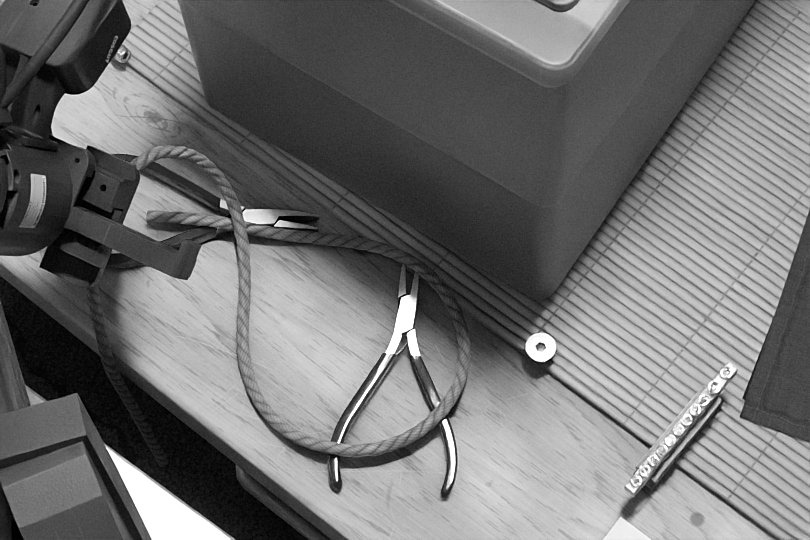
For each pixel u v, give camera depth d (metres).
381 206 0.925
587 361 0.901
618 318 0.910
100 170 0.770
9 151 0.711
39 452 0.423
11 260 0.932
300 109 0.881
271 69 0.860
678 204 0.935
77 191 0.758
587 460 0.885
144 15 0.991
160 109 0.967
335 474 0.875
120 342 0.913
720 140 0.950
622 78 0.781
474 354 0.908
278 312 0.918
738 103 0.959
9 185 0.707
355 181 0.917
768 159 0.945
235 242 0.935
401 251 0.914
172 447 1.827
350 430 0.893
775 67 0.968
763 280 0.918
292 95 0.872
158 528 0.837
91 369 1.862
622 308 0.912
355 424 0.894
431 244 0.928
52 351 1.871
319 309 0.919
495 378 0.903
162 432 1.834
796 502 0.870
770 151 0.947
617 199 0.921
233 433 0.893
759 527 0.870
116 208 0.779
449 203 0.865
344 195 0.940
